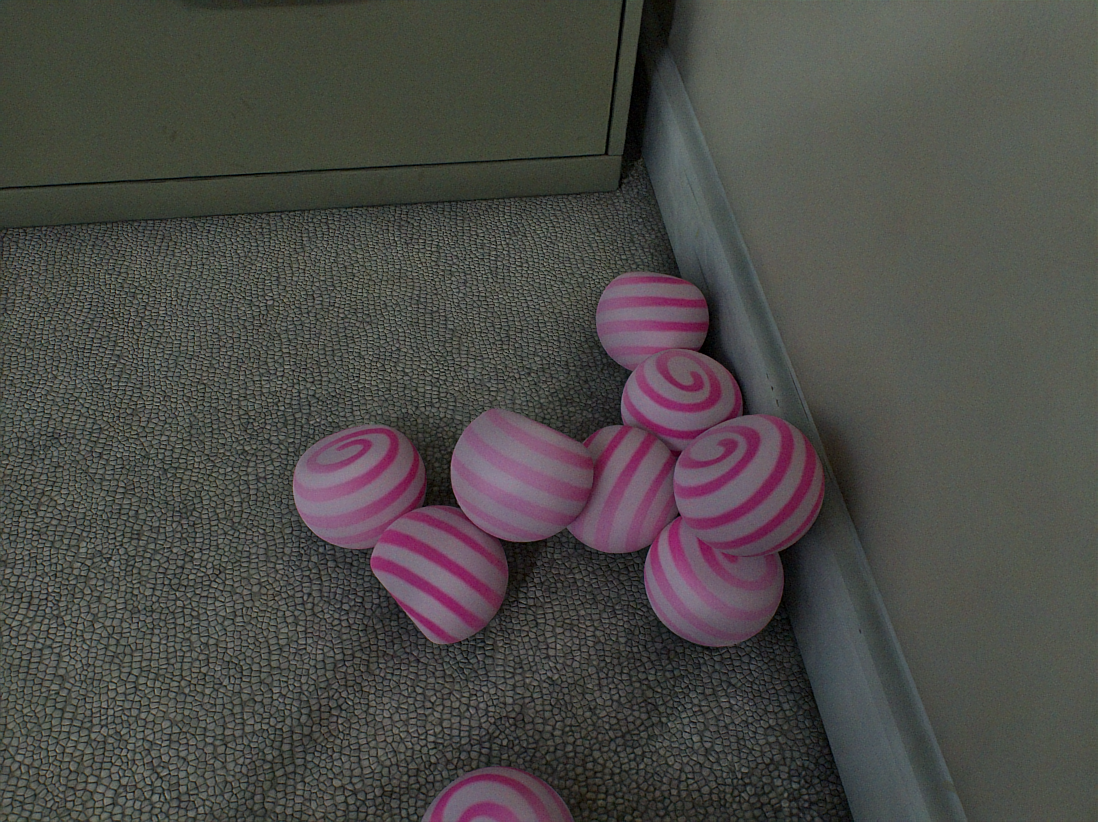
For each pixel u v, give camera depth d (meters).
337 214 0.664
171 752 0.436
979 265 0.315
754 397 0.508
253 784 0.429
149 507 0.514
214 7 0.529
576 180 0.677
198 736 0.441
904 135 0.356
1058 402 0.281
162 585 0.486
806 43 0.436
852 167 0.401
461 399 0.569
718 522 0.408
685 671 0.471
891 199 0.370
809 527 0.418
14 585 0.482
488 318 0.610
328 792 0.428
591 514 0.465
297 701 0.453
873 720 0.396
